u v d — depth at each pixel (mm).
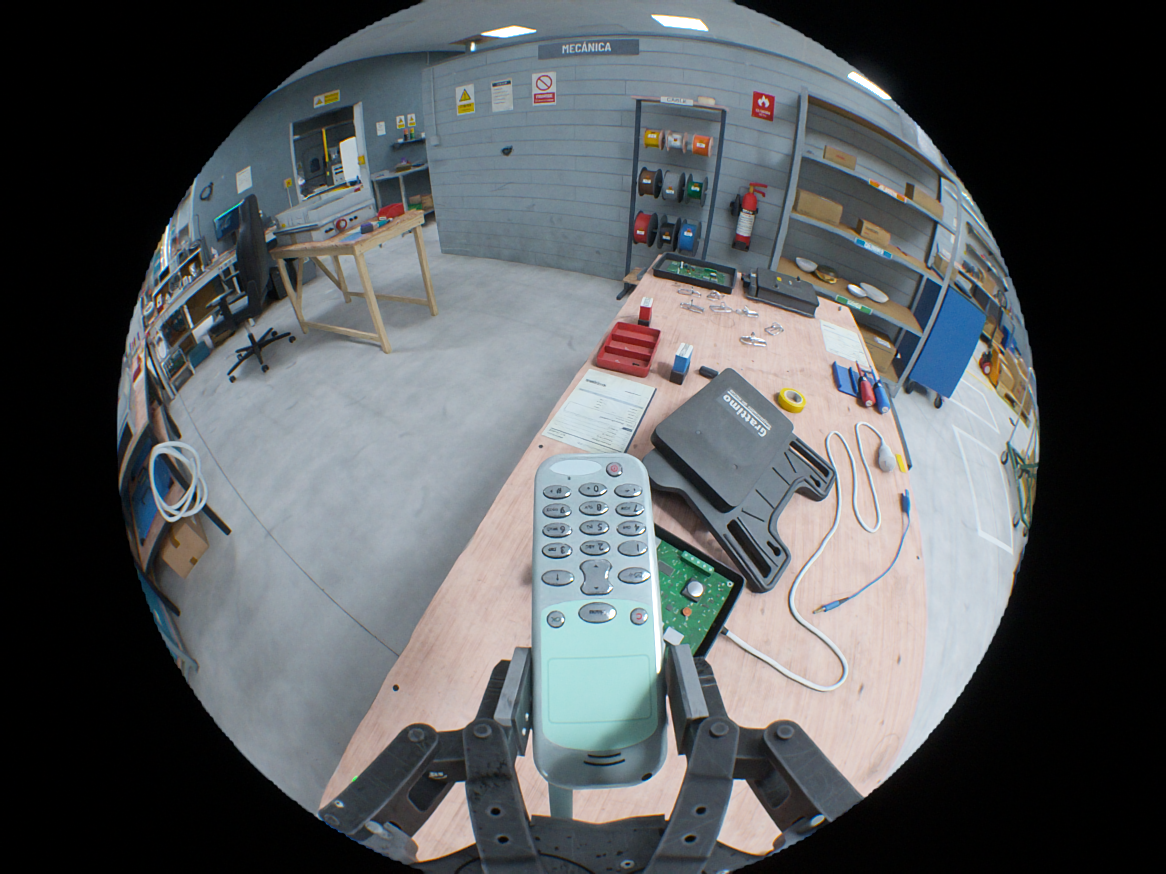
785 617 423
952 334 1616
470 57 1933
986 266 2703
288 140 2429
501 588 462
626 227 2657
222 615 1006
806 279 1966
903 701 291
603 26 2792
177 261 1761
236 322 1870
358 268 1827
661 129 2001
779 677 367
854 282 2073
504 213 3004
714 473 490
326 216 1761
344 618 1128
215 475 1533
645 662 114
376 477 1587
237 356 2337
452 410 1896
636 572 130
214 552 1209
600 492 146
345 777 255
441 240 3502
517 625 428
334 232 1875
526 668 111
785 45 1835
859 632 390
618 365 761
